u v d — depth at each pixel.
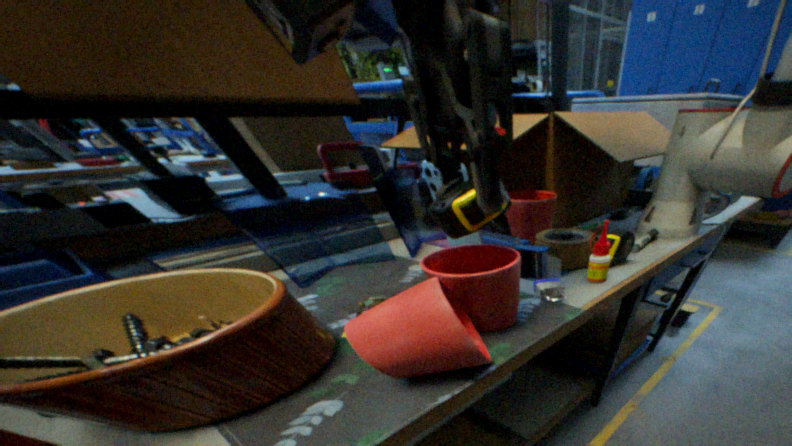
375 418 0.237
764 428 1.157
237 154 0.578
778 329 1.684
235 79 0.338
